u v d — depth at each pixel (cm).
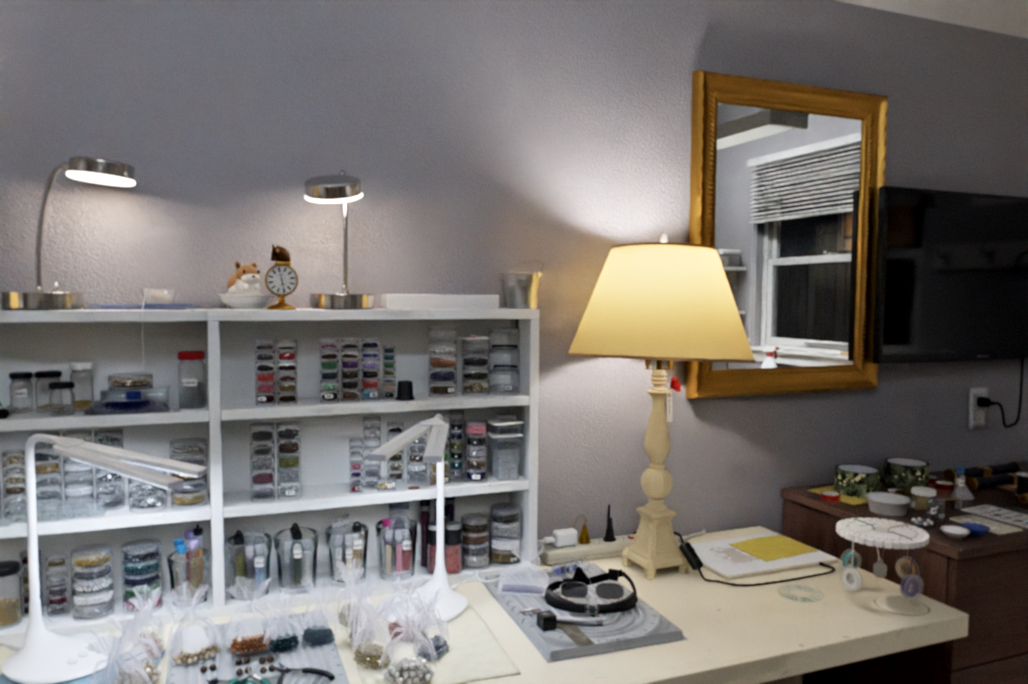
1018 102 210.0
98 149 129.0
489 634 123.1
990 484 183.7
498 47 153.8
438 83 149.8
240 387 138.2
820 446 191.8
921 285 191.5
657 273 139.4
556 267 161.8
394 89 146.7
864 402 196.2
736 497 183.2
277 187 140.0
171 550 135.7
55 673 107.4
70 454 108.3
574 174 161.9
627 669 112.6
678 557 151.2
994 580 148.1
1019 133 210.9
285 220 140.9
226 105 135.9
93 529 121.5
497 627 126.5
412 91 148.0
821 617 131.2
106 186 129.8
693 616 131.3
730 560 156.5
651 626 124.0
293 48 139.5
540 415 162.7
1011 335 205.0
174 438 134.7
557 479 165.2
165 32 131.6
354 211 145.5
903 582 131.7
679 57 169.4
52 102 126.1
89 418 120.3
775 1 177.9
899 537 133.3
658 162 169.2
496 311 144.1
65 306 119.0
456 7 150.1
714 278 141.7
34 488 112.7
